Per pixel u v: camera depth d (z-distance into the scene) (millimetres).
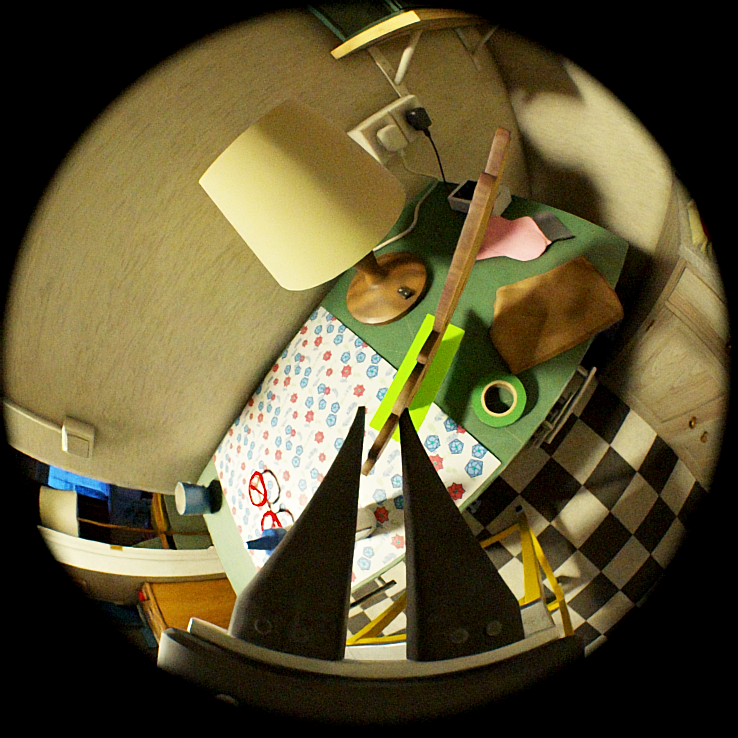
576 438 771
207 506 456
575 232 265
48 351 178
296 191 182
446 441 283
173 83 107
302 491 362
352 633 858
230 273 364
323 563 51
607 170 354
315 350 455
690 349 224
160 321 324
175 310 334
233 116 207
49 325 168
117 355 292
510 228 320
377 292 387
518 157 569
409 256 397
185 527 1353
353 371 392
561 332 244
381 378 361
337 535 60
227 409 506
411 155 408
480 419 258
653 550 316
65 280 168
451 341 286
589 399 787
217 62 119
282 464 403
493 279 322
